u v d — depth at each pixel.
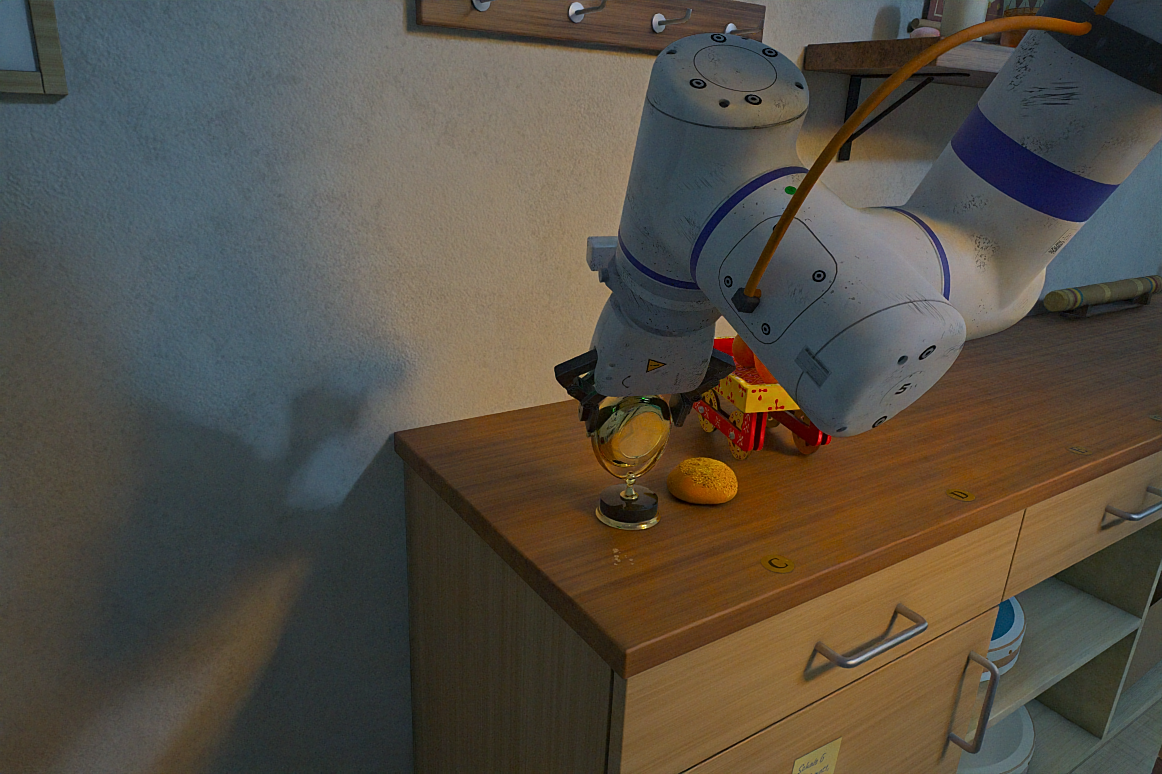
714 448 0.971
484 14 0.866
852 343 0.409
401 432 0.977
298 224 0.846
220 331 0.835
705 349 0.659
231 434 0.874
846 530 0.787
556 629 0.709
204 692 0.949
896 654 0.866
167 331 0.807
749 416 0.892
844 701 0.832
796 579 0.698
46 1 0.664
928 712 0.959
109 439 0.807
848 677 0.821
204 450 0.863
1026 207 0.468
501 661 0.826
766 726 0.760
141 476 0.835
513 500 0.817
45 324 0.746
